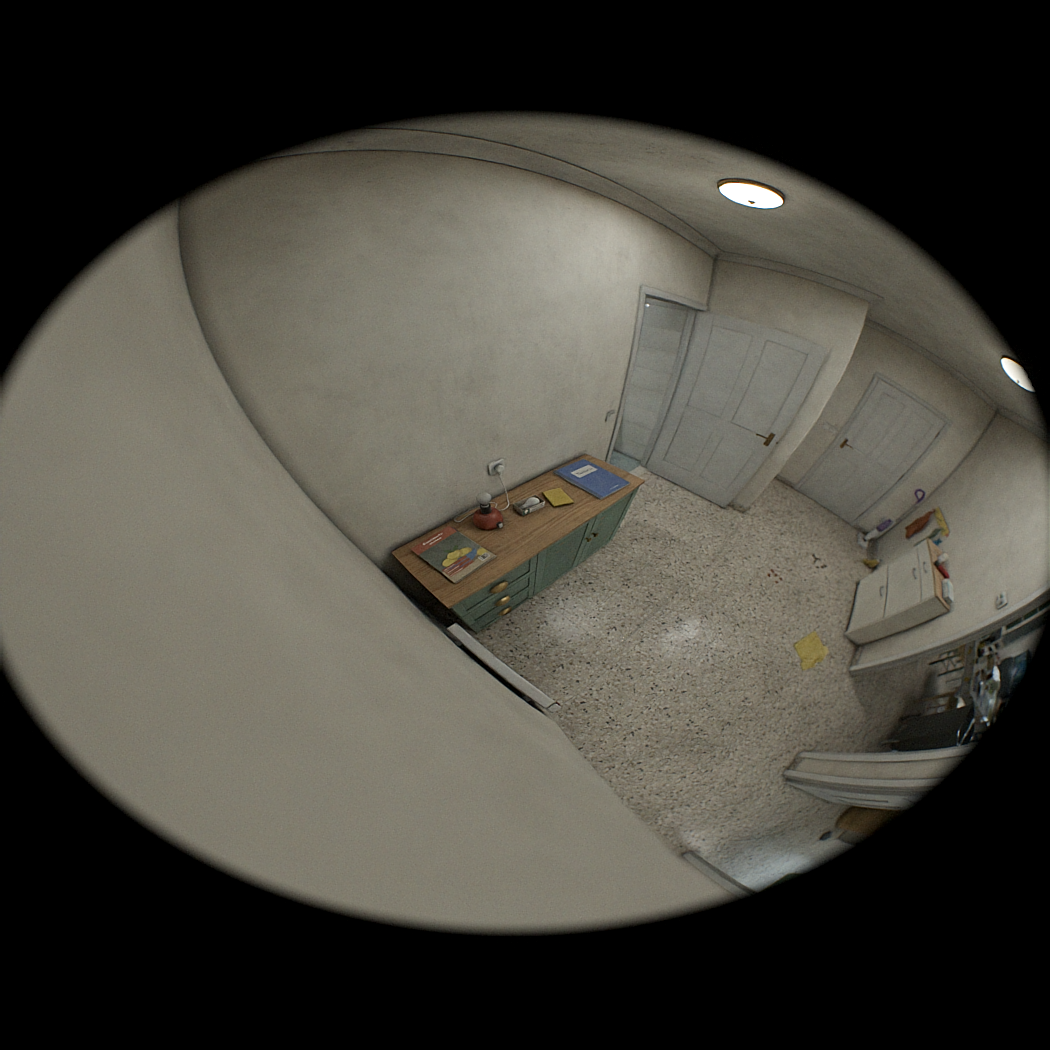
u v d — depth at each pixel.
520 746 0.236
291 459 0.666
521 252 0.502
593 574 2.017
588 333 0.973
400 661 0.256
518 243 0.463
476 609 1.299
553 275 0.637
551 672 1.521
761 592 1.794
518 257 0.518
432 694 0.228
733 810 0.523
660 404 2.304
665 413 2.266
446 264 0.453
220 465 0.186
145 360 0.069
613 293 0.832
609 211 0.386
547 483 1.521
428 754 0.104
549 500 1.407
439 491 1.180
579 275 0.678
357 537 1.051
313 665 0.113
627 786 0.889
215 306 0.225
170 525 0.078
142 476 0.067
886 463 1.513
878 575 1.390
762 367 1.327
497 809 0.072
